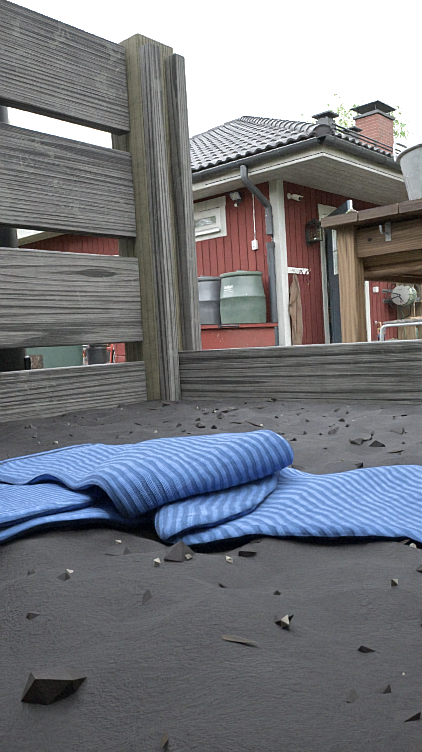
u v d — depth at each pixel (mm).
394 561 222
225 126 13321
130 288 897
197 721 134
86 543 254
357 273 2066
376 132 15730
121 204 886
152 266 896
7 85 759
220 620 170
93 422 695
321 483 279
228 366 849
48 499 281
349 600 188
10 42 762
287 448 290
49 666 162
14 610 196
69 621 186
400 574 203
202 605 176
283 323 8140
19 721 142
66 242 10976
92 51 852
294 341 8180
